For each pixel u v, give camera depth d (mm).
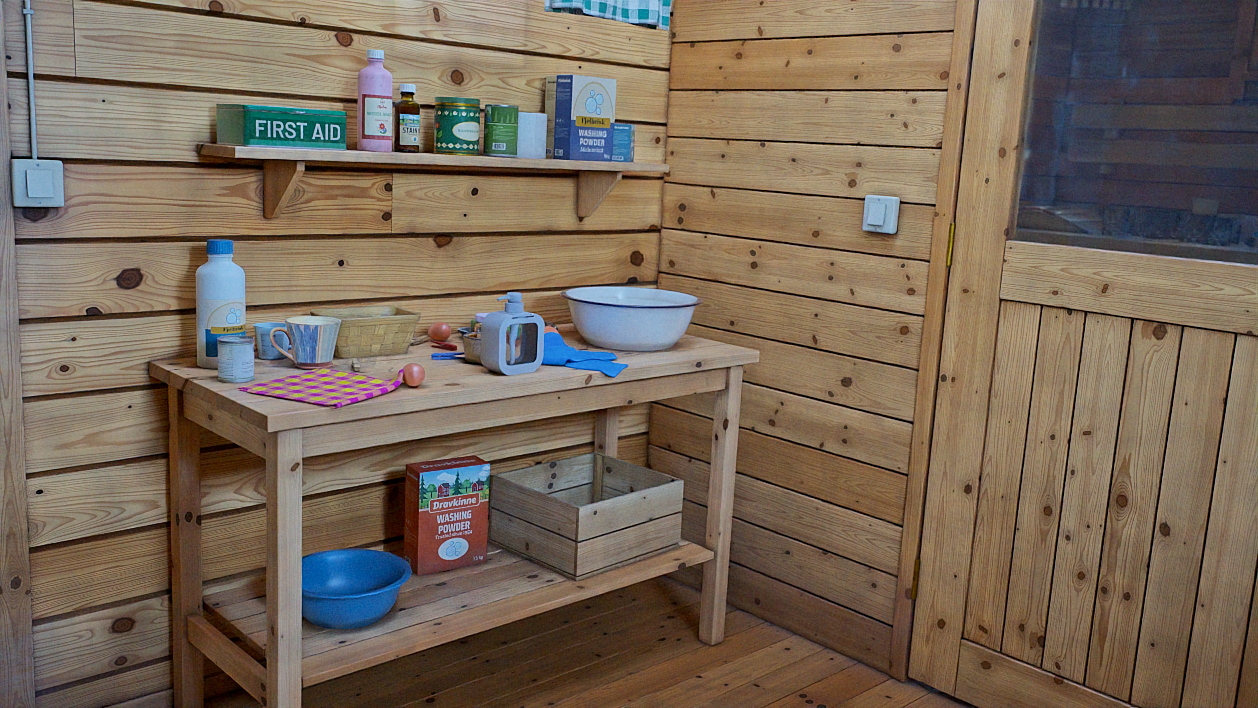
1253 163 3888
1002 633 2377
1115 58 4241
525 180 2661
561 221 2758
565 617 2798
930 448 2459
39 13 1900
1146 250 3650
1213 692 2071
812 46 2586
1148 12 4141
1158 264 2068
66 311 2008
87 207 2003
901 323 2474
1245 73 3909
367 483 2500
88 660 2140
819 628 2717
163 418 2160
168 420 2167
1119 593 2182
